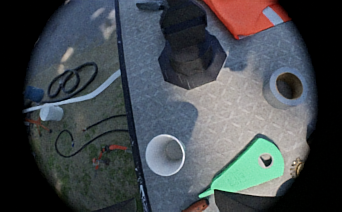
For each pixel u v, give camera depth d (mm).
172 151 347
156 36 472
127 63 474
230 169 292
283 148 284
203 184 312
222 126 337
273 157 273
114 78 1720
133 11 549
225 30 407
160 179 342
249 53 367
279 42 350
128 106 411
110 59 1846
